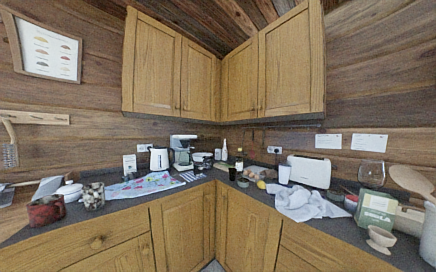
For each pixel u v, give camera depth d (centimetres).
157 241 53.3
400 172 25.7
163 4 68.5
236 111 98.2
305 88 57.7
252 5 69.1
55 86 58.1
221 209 76.2
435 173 41.0
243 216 61.3
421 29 42.7
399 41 46.1
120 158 85.6
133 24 59.8
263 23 82.3
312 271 34.7
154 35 68.8
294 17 58.5
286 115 67.2
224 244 74.6
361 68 56.6
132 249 45.9
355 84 59.4
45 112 56.2
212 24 84.8
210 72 104.3
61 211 32.1
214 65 106.2
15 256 25.5
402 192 46.1
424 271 21.7
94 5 64.6
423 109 42.5
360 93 58.3
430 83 41.6
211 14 76.9
